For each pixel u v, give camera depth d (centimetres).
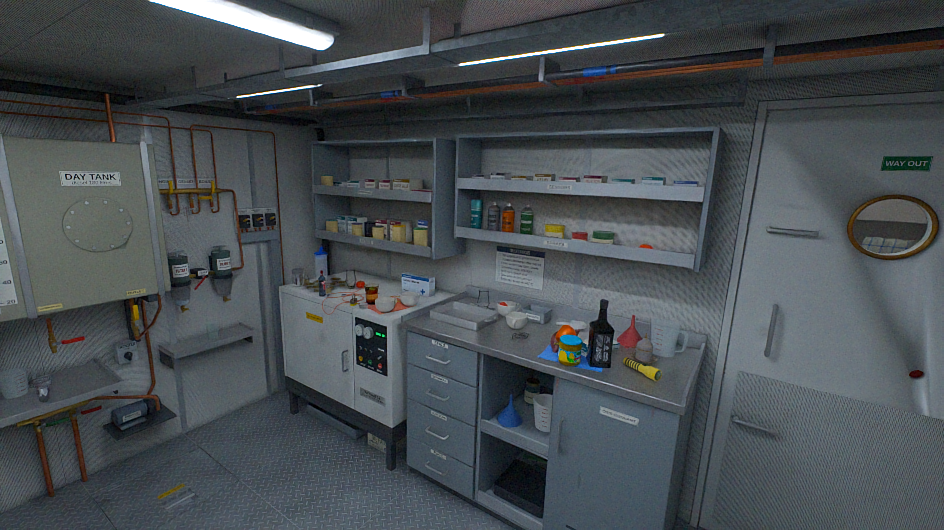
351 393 243.6
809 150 158.0
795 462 175.8
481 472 205.4
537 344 189.6
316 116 309.0
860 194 151.9
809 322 166.1
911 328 149.7
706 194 160.3
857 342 158.7
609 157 199.6
